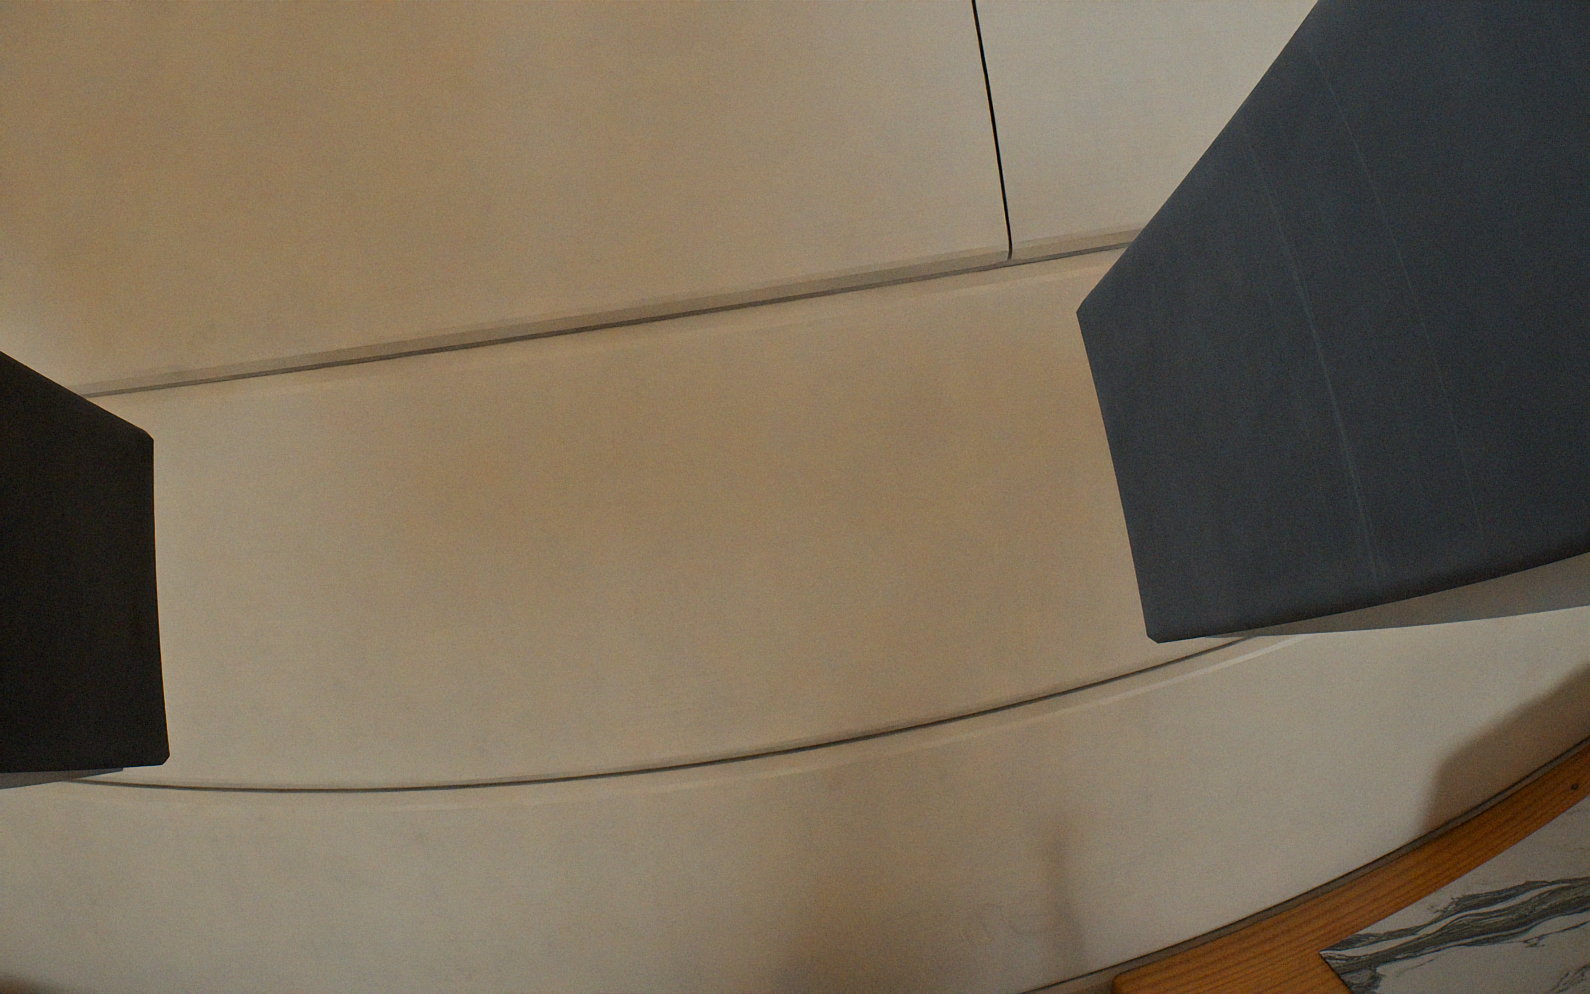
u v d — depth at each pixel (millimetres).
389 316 292
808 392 293
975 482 295
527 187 290
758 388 293
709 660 297
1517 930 223
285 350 292
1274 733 301
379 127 289
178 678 297
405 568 295
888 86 290
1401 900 277
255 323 292
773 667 297
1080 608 297
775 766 300
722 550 295
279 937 303
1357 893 294
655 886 301
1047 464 295
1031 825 302
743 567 296
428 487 294
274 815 299
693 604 296
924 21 289
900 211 291
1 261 290
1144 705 299
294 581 295
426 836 300
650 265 292
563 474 294
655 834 300
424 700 298
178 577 295
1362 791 304
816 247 292
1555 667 303
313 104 289
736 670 297
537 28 288
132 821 300
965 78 290
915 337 292
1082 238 293
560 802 299
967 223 292
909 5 289
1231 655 300
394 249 291
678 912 302
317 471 294
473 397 293
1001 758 300
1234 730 301
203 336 292
